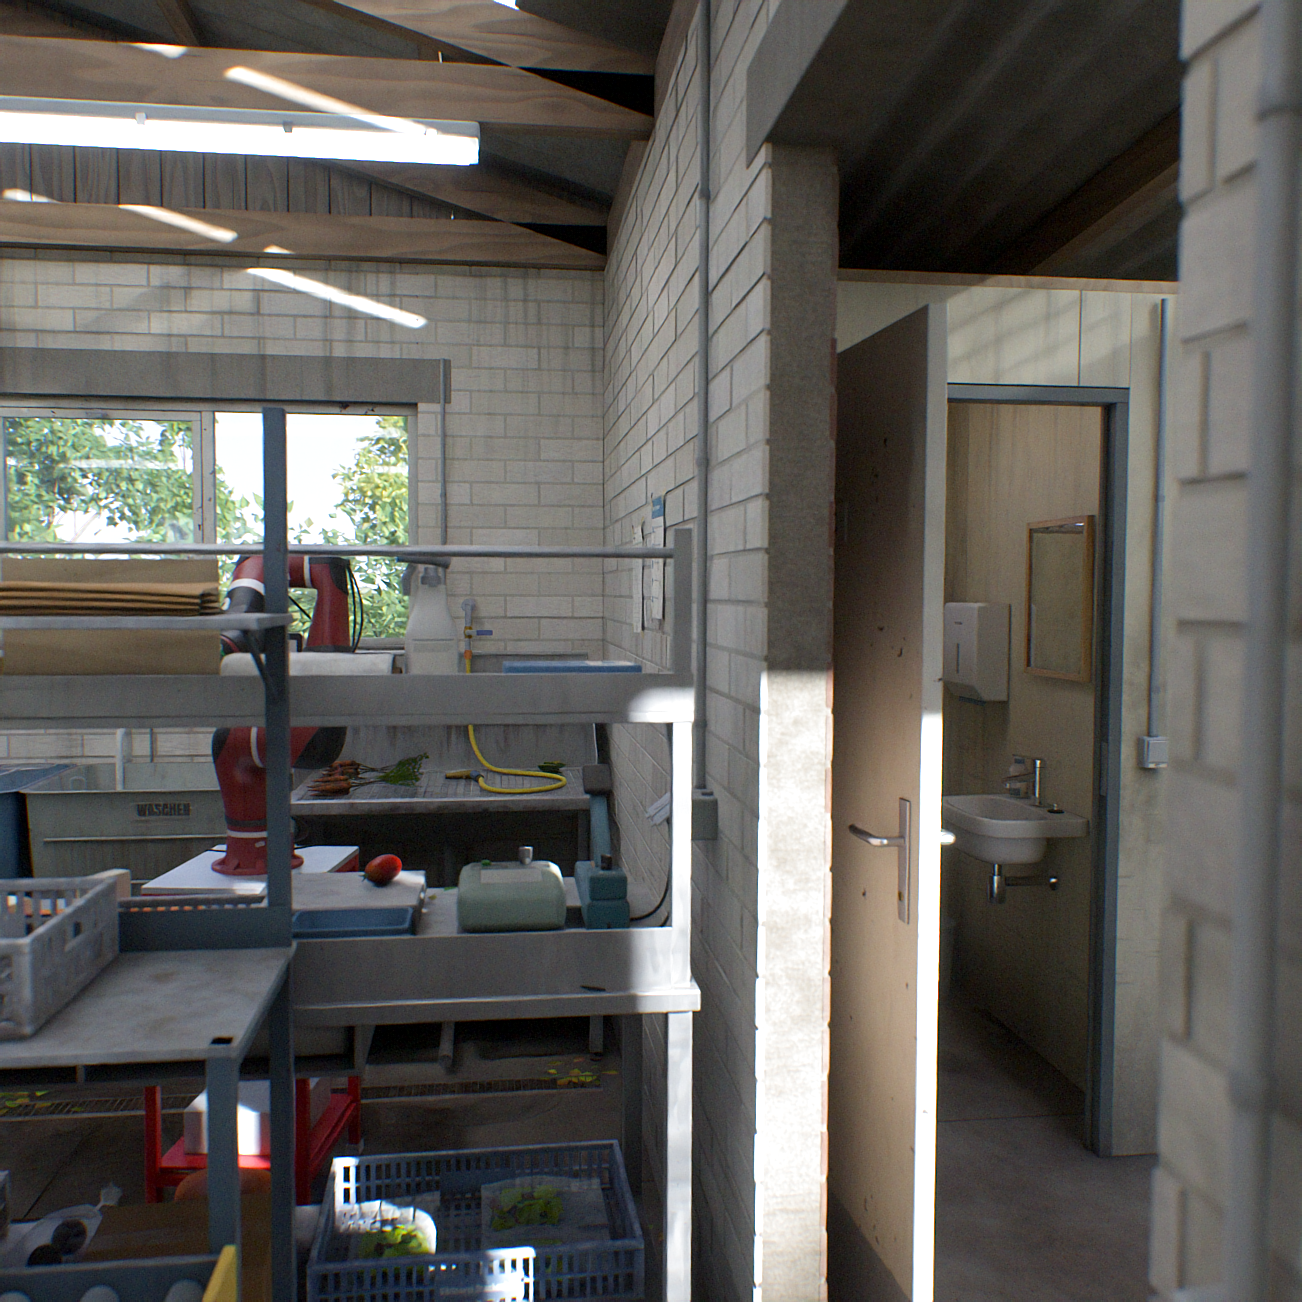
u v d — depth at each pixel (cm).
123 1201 289.8
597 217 423.5
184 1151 268.7
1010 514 404.5
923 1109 205.3
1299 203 57.6
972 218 340.5
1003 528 410.1
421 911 221.6
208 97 285.7
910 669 206.1
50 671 173.9
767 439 179.4
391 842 432.7
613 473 401.6
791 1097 185.0
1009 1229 278.7
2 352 406.5
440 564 191.8
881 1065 219.8
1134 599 307.7
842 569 238.2
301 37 370.7
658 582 288.4
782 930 183.5
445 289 425.4
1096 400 303.7
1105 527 310.1
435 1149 317.3
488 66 293.9
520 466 432.0
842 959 239.4
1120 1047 313.3
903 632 208.9
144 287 412.2
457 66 292.9
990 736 421.1
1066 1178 303.0
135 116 282.6
